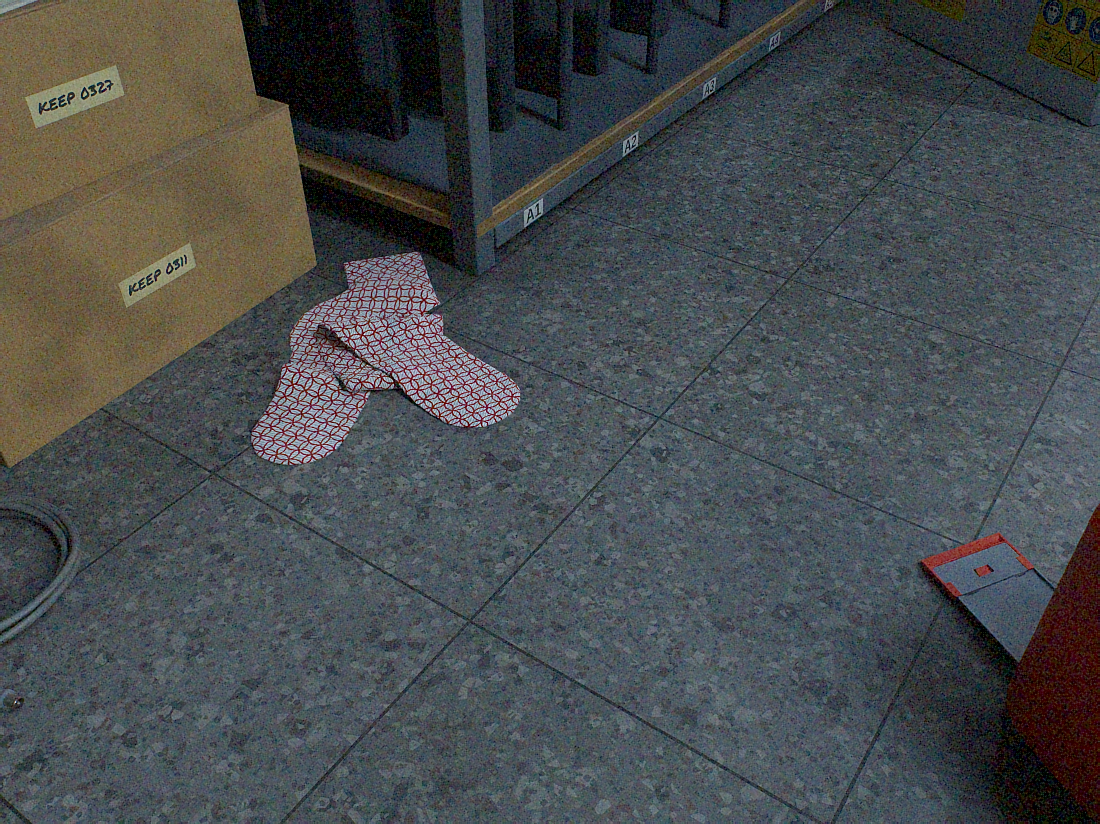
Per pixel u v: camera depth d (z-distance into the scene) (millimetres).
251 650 774
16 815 674
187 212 1006
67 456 947
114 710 735
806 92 1570
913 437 951
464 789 684
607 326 1096
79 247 915
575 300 1136
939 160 1386
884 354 1050
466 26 993
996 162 1379
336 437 958
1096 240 1219
